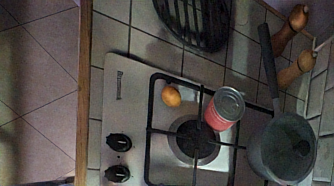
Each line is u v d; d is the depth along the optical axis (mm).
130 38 344
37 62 847
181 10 380
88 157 336
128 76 345
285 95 541
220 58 433
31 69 841
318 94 537
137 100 357
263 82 498
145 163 356
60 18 865
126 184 366
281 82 500
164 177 399
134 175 370
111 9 326
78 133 325
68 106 917
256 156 387
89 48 318
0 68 796
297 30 404
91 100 328
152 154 382
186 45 381
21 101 838
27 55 829
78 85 317
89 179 341
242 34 452
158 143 385
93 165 341
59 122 908
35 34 833
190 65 402
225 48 435
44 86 868
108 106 336
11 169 849
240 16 443
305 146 354
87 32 314
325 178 489
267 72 332
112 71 333
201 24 403
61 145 923
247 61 467
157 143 384
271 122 358
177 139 381
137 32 349
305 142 352
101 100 335
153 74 344
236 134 446
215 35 420
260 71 490
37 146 881
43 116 879
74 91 922
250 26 459
